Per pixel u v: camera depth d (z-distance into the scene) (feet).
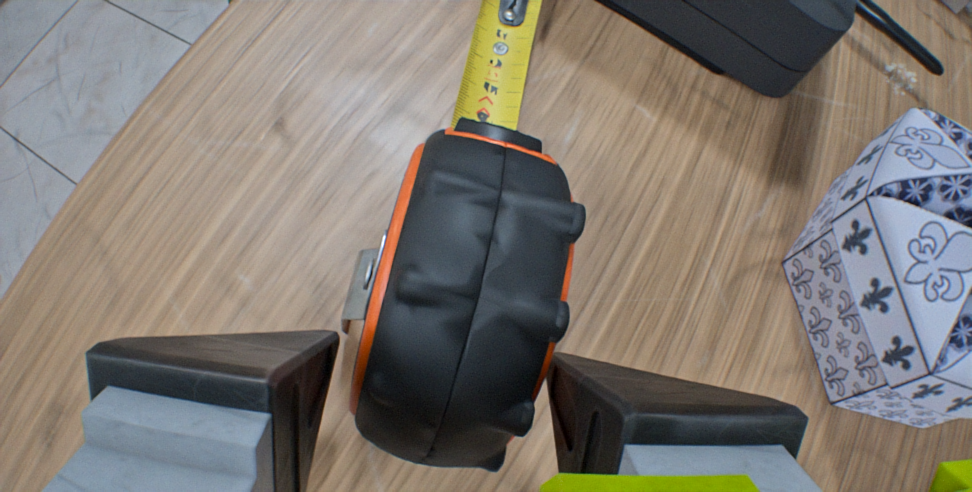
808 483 0.233
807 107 0.755
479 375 0.348
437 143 0.395
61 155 2.950
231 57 0.609
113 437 0.218
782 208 0.684
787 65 0.644
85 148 2.996
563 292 0.372
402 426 0.367
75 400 0.462
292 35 0.633
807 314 0.628
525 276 0.351
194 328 0.510
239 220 0.552
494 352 0.347
